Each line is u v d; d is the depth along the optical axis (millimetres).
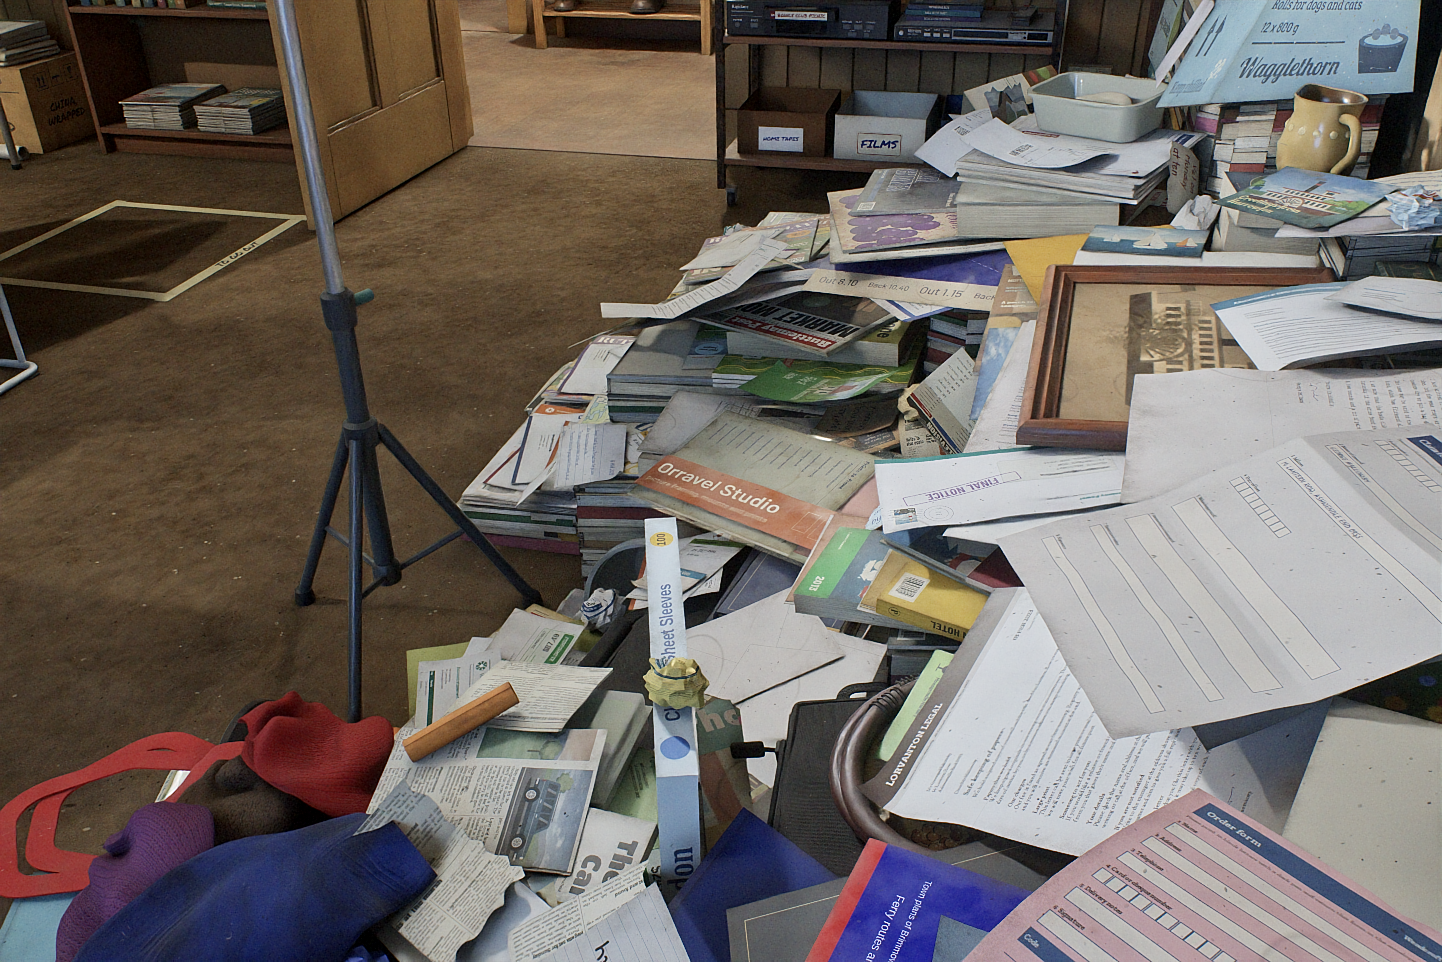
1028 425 1062
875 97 3521
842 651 1285
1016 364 1219
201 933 873
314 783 1043
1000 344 1272
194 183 3728
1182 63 1532
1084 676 681
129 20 4054
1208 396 946
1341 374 939
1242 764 680
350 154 3385
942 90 3577
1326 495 750
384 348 2648
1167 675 668
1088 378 1140
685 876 868
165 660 1727
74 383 2516
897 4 3238
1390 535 703
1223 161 1542
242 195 3616
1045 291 1287
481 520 1956
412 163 3707
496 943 862
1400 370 932
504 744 1025
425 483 1645
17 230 3365
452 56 3855
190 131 3922
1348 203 1238
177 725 1609
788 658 1286
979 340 1667
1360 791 580
